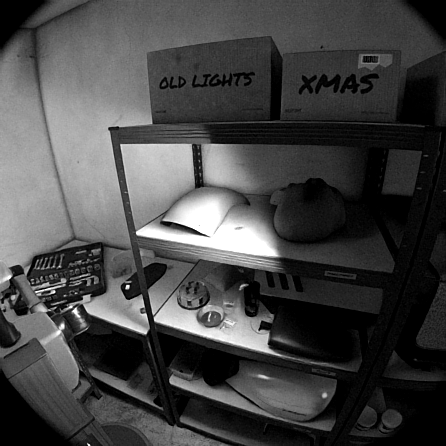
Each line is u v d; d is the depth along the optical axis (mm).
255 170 1268
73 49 1361
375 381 765
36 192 1656
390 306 650
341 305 1028
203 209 848
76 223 1936
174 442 1330
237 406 1116
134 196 1613
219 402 1138
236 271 1309
